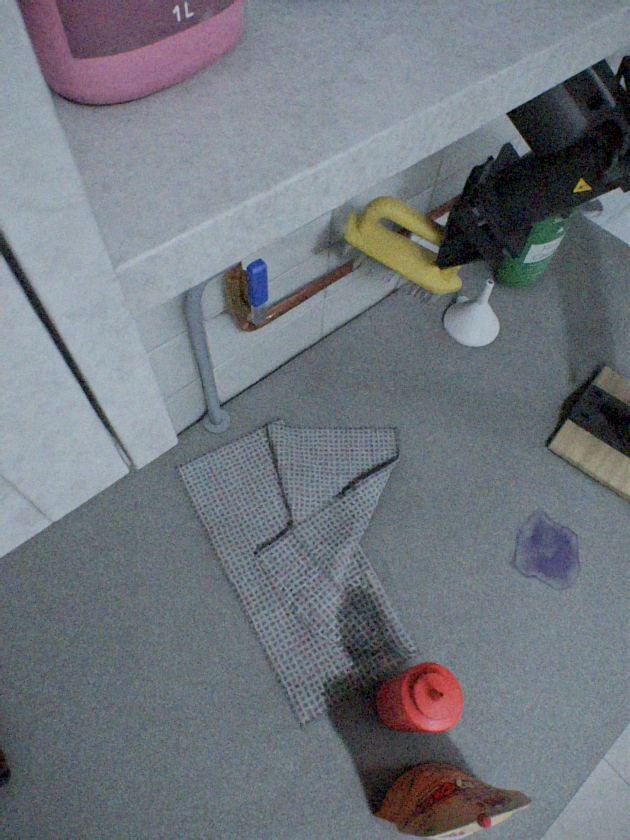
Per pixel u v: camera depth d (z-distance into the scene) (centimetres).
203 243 22.6
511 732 61.0
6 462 14.7
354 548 69.7
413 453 78.2
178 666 63.5
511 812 42.3
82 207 11.0
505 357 87.3
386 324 90.1
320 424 80.2
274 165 23.9
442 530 72.6
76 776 57.9
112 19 22.6
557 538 72.4
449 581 69.2
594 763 59.7
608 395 81.4
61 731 59.9
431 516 73.5
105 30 22.8
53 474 16.5
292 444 77.4
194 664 63.6
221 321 68.2
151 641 64.7
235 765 58.7
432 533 72.3
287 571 67.7
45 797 56.9
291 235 65.5
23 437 14.5
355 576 68.4
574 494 75.7
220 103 26.2
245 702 61.8
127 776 58.0
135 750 59.2
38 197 10.2
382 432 79.5
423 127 27.1
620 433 77.4
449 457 78.0
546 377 85.5
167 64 25.4
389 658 64.1
